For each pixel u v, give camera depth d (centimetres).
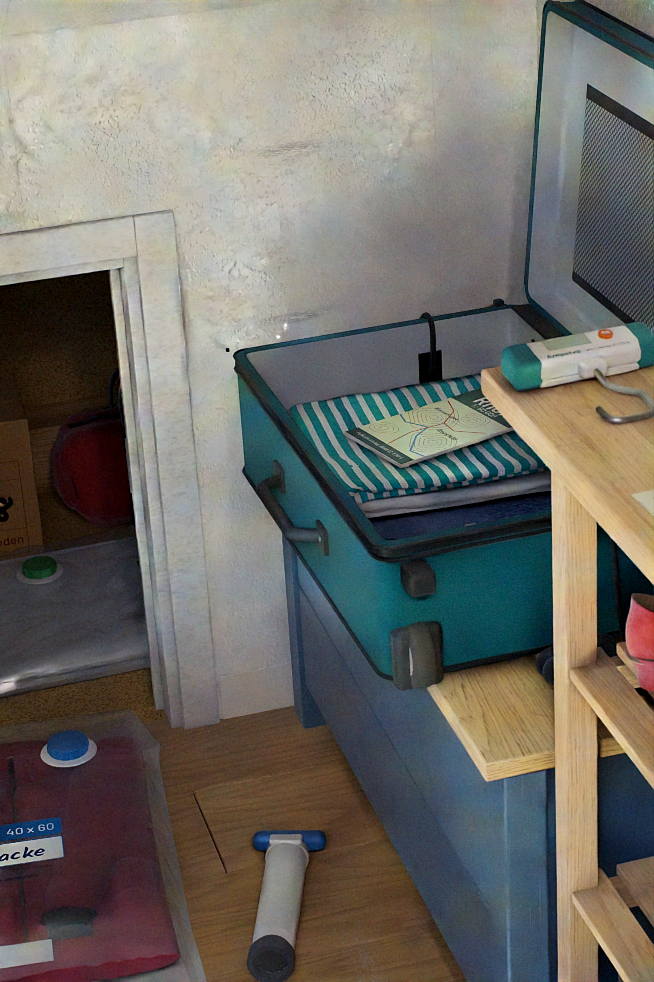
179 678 304.3
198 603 300.1
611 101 252.7
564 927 217.8
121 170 273.4
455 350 273.8
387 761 263.9
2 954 246.9
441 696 224.8
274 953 257.0
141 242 276.7
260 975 257.1
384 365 271.6
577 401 185.2
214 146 275.5
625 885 216.8
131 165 273.5
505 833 217.7
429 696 239.6
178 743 304.9
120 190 274.4
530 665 229.0
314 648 293.5
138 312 281.6
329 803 289.9
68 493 358.0
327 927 266.5
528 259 272.1
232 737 305.5
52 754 281.3
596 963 219.5
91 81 267.8
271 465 256.6
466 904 239.4
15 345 375.2
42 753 283.0
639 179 248.0
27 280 275.8
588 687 200.8
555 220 270.8
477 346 274.4
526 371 186.0
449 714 222.7
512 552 223.4
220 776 297.0
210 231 279.9
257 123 275.8
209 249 280.9
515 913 222.1
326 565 239.9
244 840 283.5
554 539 200.5
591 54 256.9
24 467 349.1
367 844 281.3
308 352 267.8
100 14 261.0
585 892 214.7
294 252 284.2
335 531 233.5
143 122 271.7
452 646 225.9
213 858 280.4
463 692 225.0
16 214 272.0
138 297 280.8
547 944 224.9
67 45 265.2
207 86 272.0
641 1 247.1
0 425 345.2
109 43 266.5
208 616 301.4
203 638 302.6
